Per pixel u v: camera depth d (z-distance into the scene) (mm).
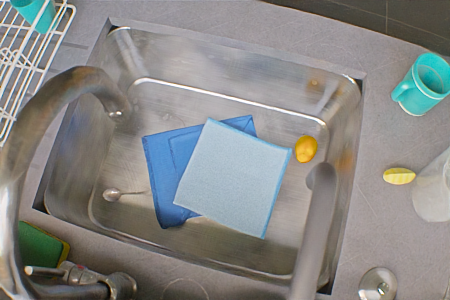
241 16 695
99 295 407
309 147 766
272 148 814
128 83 878
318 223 279
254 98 861
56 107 242
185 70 827
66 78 256
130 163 831
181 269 547
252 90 831
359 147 608
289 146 841
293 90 786
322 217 281
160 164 810
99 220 788
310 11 1808
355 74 671
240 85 826
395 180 574
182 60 793
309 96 790
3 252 209
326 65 674
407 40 1758
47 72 662
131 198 804
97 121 770
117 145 845
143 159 833
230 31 683
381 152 604
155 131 855
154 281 540
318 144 842
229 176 798
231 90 855
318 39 678
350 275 539
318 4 1824
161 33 721
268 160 811
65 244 541
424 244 550
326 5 1822
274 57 701
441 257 541
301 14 697
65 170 678
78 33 690
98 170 820
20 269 226
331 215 285
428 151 604
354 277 538
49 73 661
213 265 680
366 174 592
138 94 886
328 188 289
